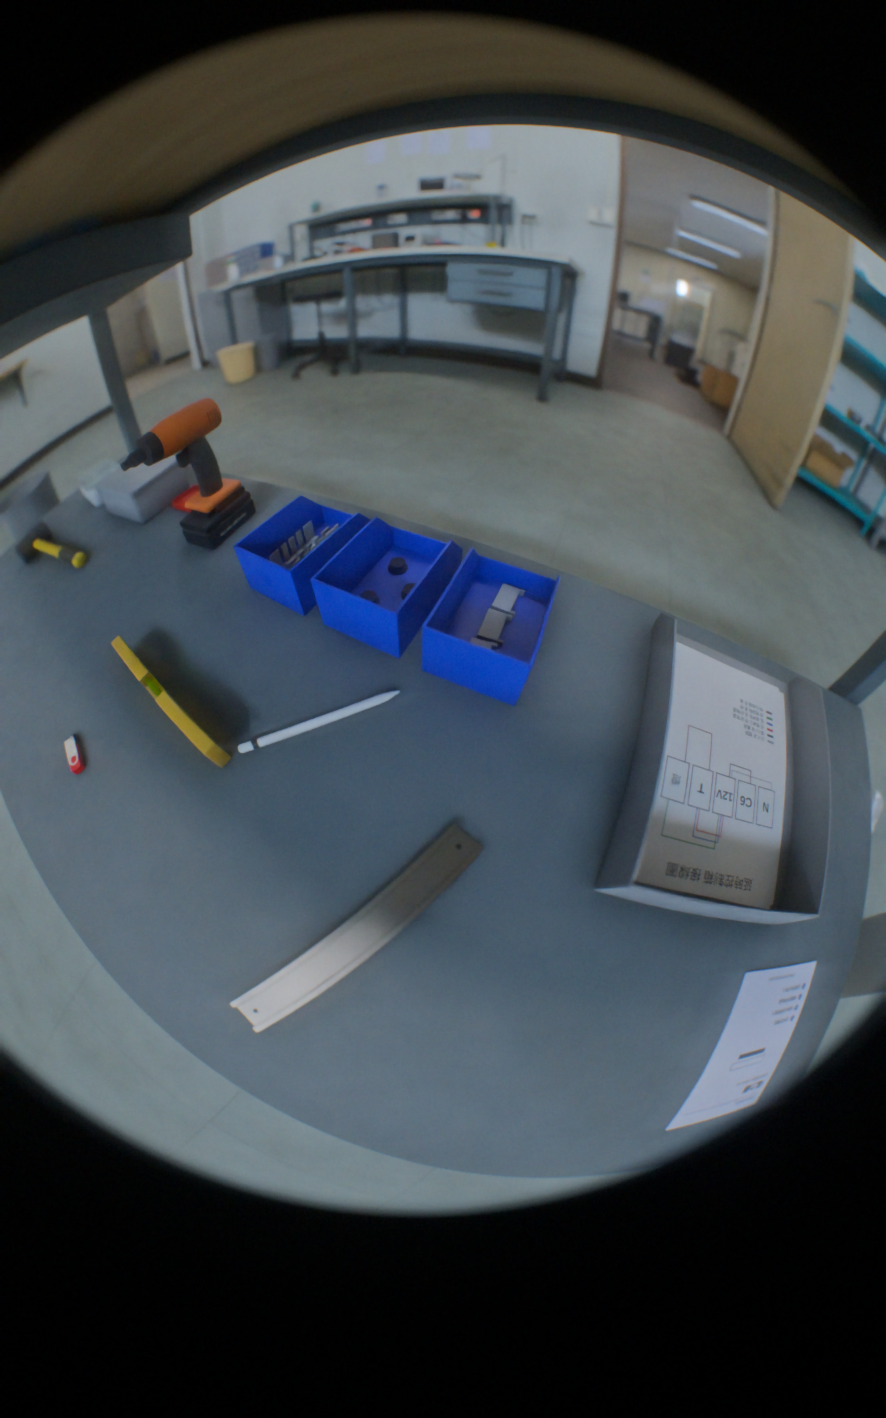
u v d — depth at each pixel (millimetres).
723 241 2391
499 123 135
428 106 124
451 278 1349
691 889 218
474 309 1938
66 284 214
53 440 1907
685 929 200
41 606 469
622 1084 93
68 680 374
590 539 879
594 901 238
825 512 1213
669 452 1341
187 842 268
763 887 195
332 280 2104
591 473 1123
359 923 234
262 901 241
